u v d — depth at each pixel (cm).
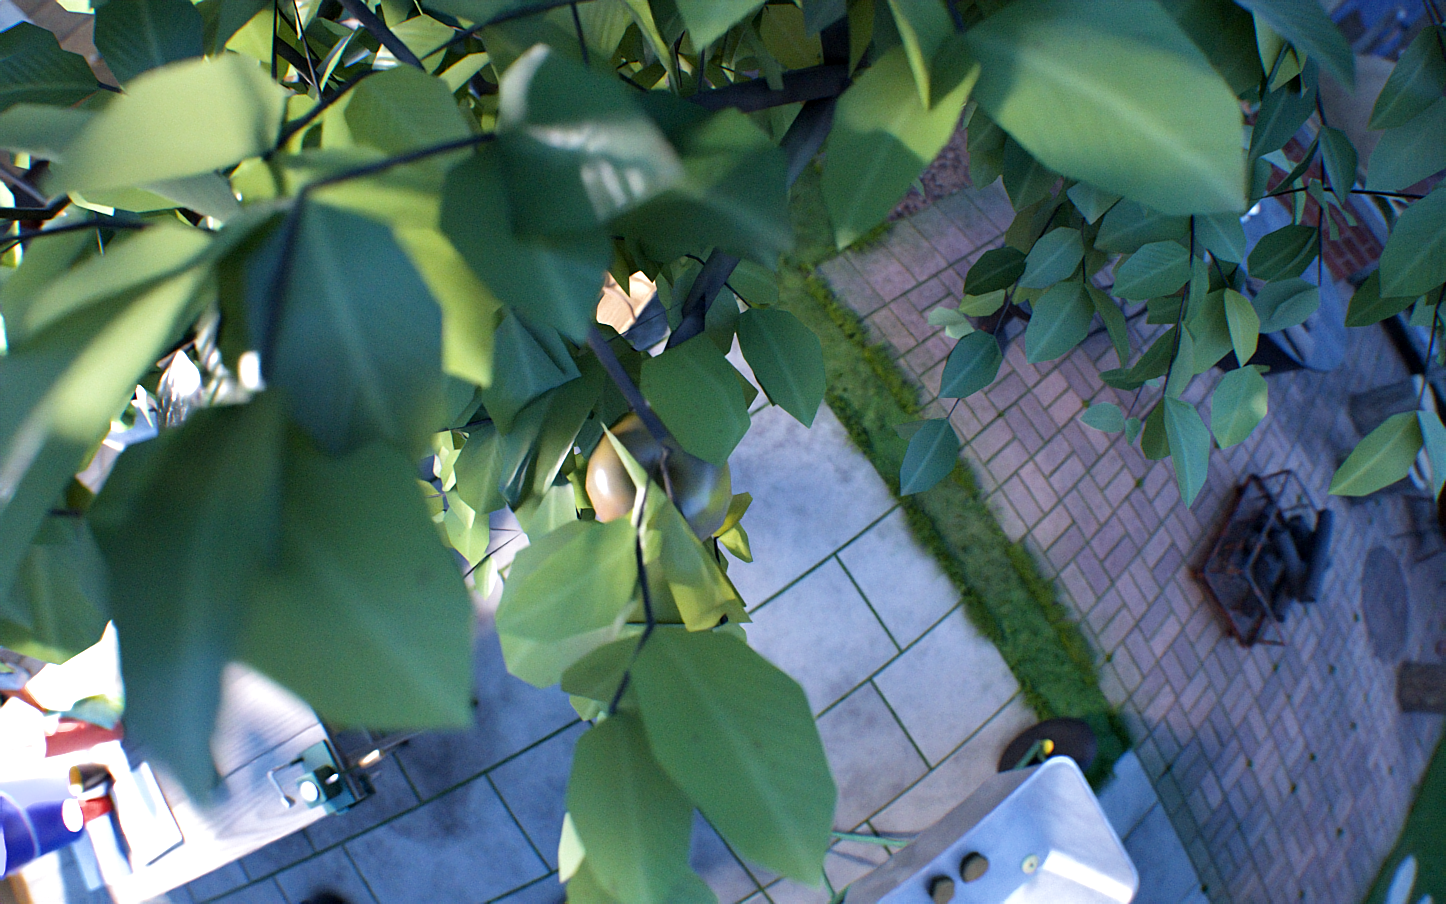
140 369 7.2
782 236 9.6
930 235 206.7
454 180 9.5
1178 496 171.2
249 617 5.4
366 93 11.7
